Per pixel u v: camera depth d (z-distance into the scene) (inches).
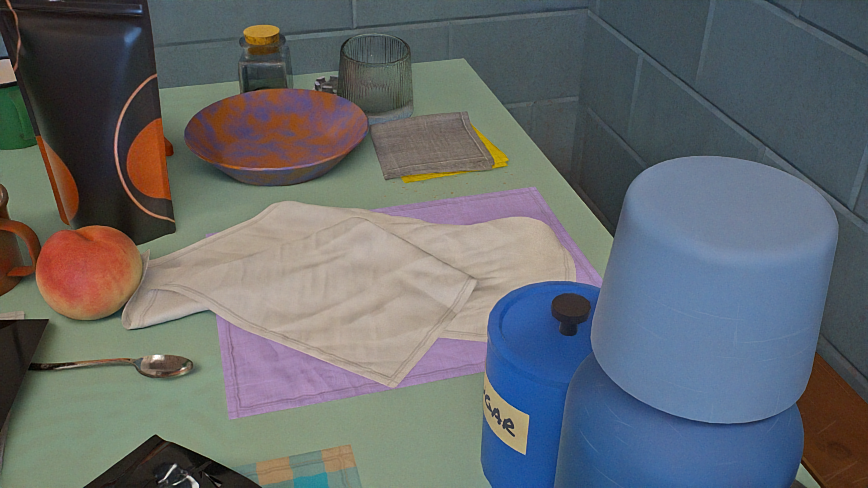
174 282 29.89
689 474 12.83
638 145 67.97
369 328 28.80
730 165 12.95
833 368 49.70
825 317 49.70
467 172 37.79
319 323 29.04
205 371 27.17
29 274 29.84
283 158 38.38
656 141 65.18
